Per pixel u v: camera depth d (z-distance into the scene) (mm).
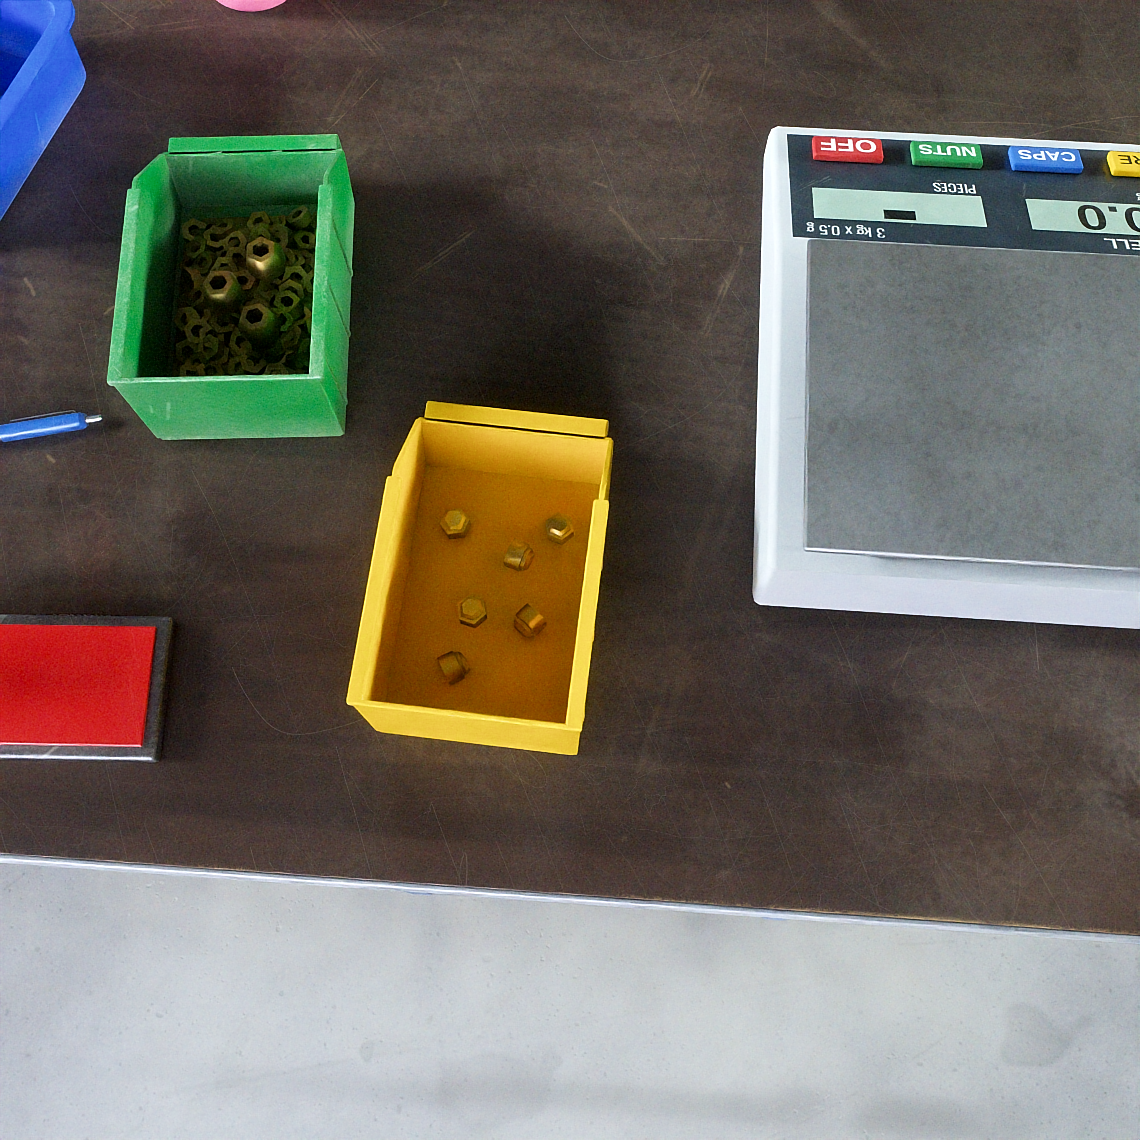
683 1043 1451
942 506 595
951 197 686
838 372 618
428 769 652
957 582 605
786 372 638
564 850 639
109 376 641
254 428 699
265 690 666
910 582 610
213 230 732
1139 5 798
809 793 646
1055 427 607
